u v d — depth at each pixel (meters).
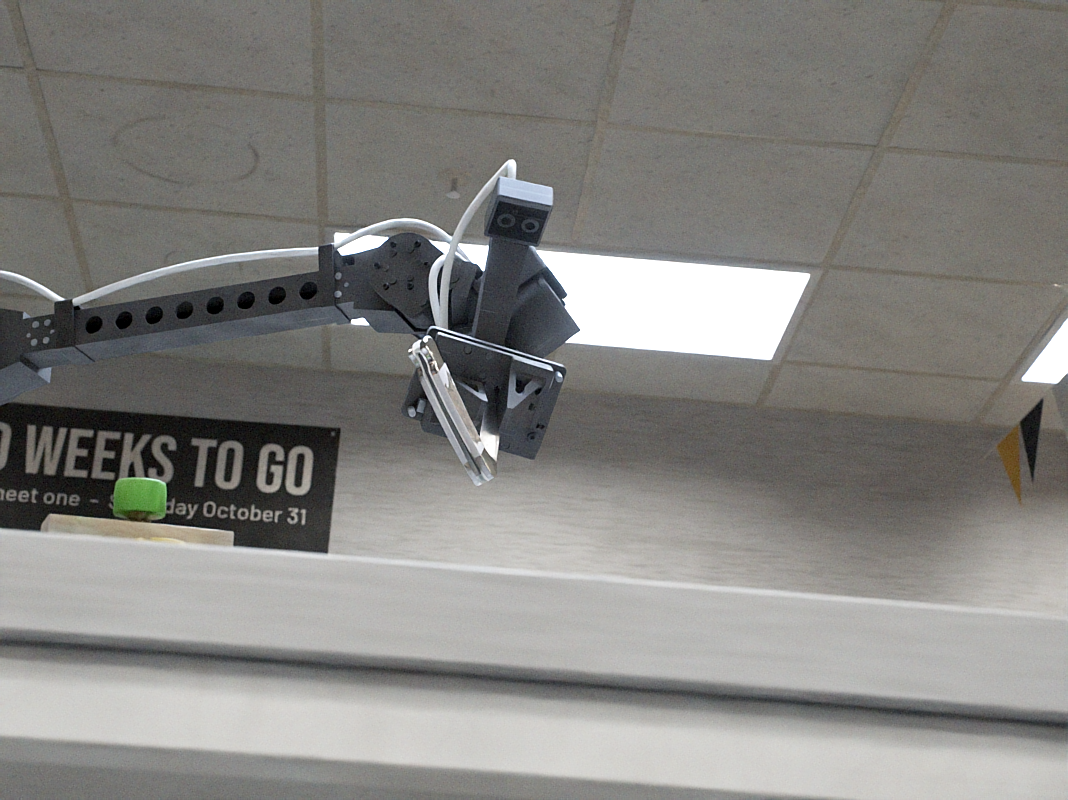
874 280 5.506
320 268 1.764
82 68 4.780
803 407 6.315
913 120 4.759
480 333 1.653
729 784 0.736
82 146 5.113
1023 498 6.290
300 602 0.738
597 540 6.158
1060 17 4.356
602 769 0.735
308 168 5.138
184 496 6.110
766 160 4.963
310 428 6.215
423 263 1.718
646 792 0.741
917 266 5.418
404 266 1.726
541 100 4.775
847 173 4.997
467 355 1.604
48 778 0.946
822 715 0.747
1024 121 4.737
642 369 6.129
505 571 0.748
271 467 6.163
